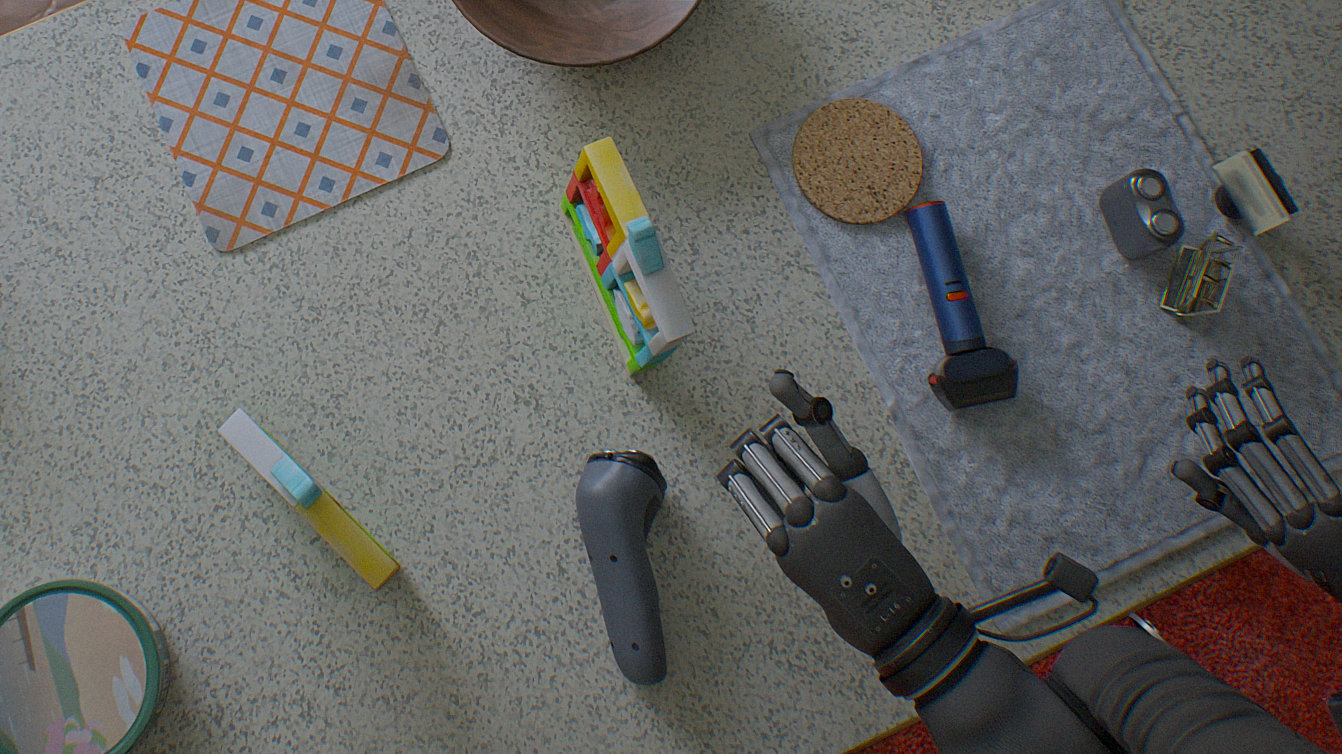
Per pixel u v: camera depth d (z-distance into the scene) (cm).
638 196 114.8
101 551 126.7
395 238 133.5
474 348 131.1
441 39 138.1
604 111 136.5
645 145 135.7
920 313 131.7
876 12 139.0
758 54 137.9
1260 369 118.2
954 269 129.6
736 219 134.1
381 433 129.2
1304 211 134.5
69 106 136.4
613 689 124.1
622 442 129.1
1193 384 130.2
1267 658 195.4
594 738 123.2
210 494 127.9
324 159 135.0
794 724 123.5
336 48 137.6
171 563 126.5
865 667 124.7
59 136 135.7
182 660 124.6
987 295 132.1
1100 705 92.4
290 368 130.6
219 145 135.3
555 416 129.7
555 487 128.2
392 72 137.0
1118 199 130.0
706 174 135.1
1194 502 127.8
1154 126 136.0
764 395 130.2
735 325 131.7
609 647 125.0
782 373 101.5
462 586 126.1
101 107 136.4
